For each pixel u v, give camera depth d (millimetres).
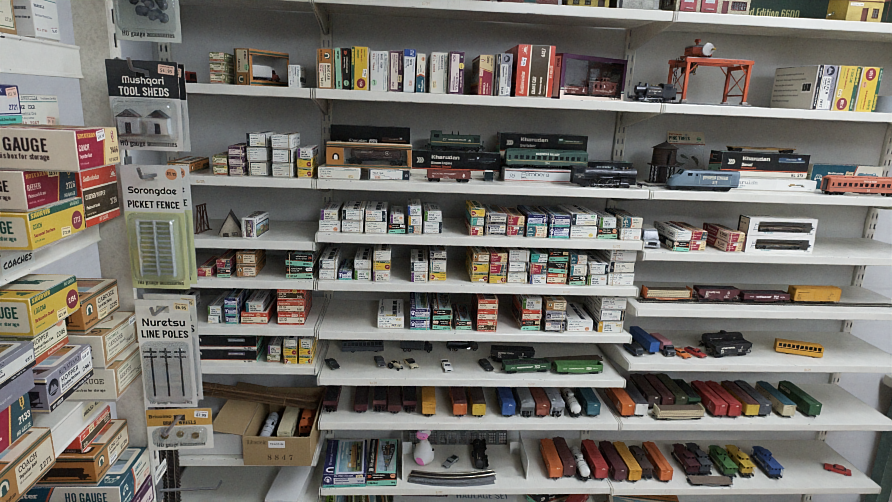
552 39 1583
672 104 1387
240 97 1572
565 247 1462
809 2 1549
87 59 693
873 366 1606
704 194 1449
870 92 1426
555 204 1702
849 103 1429
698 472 1748
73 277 650
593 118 1645
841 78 1412
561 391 1708
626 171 1443
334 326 1514
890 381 1880
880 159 1727
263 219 1469
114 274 761
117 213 718
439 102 1352
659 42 1603
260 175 1395
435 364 1617
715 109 1396
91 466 719
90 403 732
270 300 1570
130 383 746
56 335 650
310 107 1589
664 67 1621
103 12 681
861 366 1604
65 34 1134
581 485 1657
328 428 1550
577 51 1596
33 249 545
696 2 1347
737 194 1454
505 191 1415
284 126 1598
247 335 1503
